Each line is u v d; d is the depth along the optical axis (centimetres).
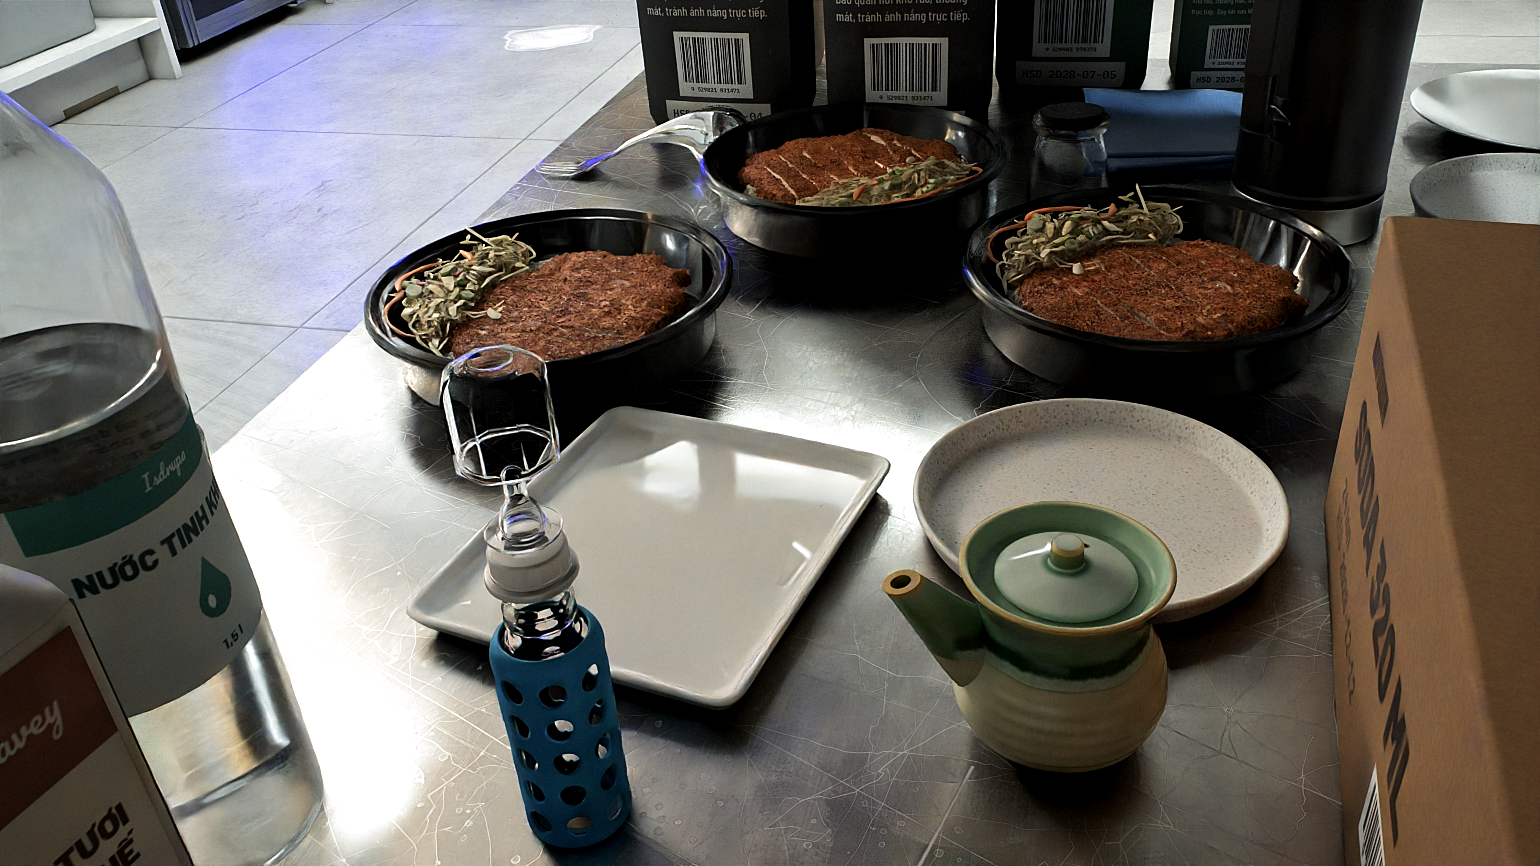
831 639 56.7
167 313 145.8
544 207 101.7
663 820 48.6
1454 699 32.5
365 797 50.5
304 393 78.5
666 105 114.4
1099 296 75.4
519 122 195.9
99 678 32.7
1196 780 48.7
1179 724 51.2
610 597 58.9
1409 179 96.0
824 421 72.1
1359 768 44.4
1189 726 51.0
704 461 68.0
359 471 70.6
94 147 198.1
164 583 40.4
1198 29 112.7
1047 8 114.2
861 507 62.3
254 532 66.3
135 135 202.0
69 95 212.0
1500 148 100.1
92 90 216.6
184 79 227.5
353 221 165.9
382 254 156.3
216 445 120.5
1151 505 62.3
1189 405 71.2
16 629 30.2
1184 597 56.5
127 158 192.7
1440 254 50.4
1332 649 53.8
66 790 32.1
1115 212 83.6
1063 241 80.6
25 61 202.2
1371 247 86.6
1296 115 83.1
